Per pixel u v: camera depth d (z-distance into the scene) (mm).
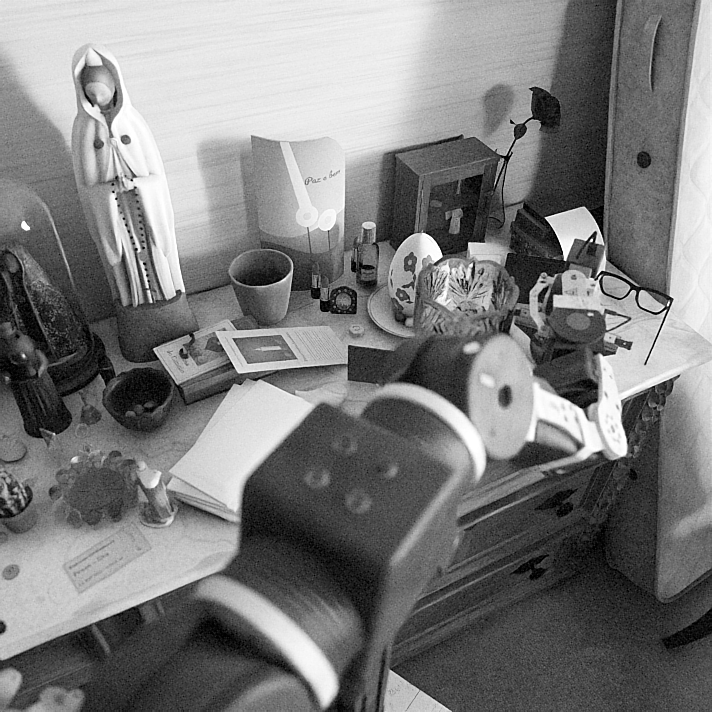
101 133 847
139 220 945
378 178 1260
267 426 931
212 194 1122
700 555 1566
